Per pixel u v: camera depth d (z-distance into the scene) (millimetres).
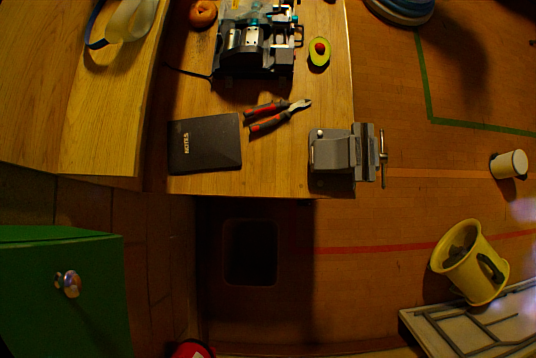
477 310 1404
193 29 851
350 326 1548
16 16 222
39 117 331
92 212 536
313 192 792
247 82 829
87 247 313
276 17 768
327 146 736
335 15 878
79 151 396
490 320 1253
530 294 1398
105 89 412
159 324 860
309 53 816
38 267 207
